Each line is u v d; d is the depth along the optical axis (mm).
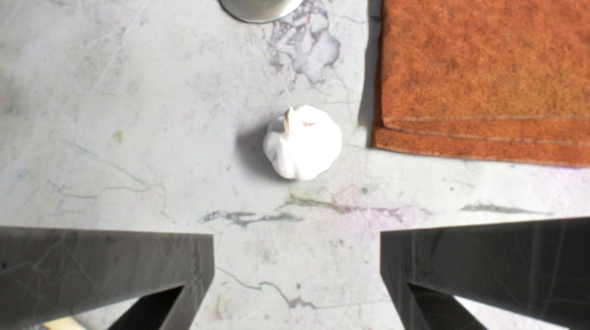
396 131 301
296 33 347
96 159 340
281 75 337
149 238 67
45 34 387
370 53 331
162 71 356
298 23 349
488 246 51
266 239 301
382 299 277
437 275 66
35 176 344
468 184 290
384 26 322
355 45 335
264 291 290
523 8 305
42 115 361
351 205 298
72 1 394
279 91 333
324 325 278
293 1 348
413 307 77
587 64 286
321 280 287
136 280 63
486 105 288
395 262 87
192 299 86
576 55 289
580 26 294
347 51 335
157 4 377
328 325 278
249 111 332
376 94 314
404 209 292
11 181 346
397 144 298
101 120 351
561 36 294
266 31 352
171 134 337
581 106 278
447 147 292
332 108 322
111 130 346
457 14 312
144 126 343
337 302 281
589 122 278
